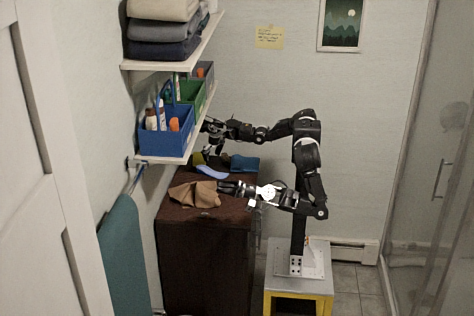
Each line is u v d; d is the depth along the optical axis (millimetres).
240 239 1987
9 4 587
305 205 1745
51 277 775
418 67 2209
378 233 2783
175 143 1652
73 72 1181
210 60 2330
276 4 2150
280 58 2283
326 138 2486
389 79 2277
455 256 1667
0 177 614
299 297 2096
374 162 2530
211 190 2106
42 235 712
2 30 599
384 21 2134
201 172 2315
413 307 2114
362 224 2761
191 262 2093
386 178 2575
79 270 861
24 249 657
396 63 2231
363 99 2347
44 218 718
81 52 1221
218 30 2245
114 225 1297
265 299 2128
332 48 2213
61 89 762
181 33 1468
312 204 1777
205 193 2081
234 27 2229
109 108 1440
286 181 2661
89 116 1295
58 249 801
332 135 2473
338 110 2393
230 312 2239
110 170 1475
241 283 2127
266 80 2351
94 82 1316
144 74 1589
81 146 1253
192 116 1819
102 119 1389
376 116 2387
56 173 754
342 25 2158
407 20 2119
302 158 1689
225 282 2135
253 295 2668
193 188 2119
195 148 2614
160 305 2223
